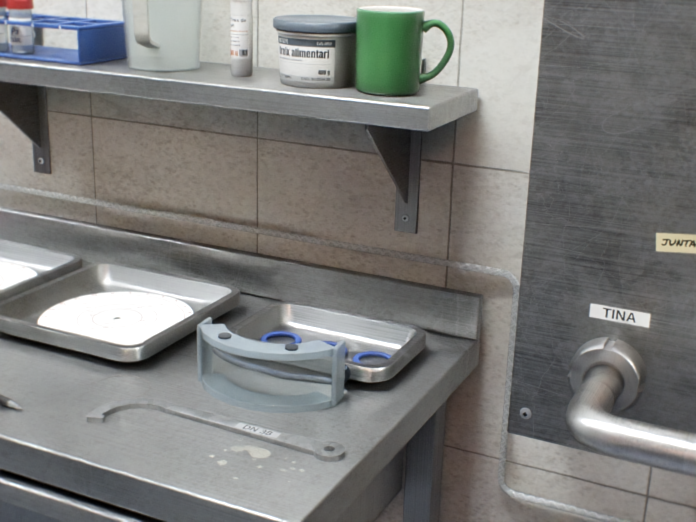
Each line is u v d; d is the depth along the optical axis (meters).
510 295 1.329
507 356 1.354
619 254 1.062
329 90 1.217
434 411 1.214
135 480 0.985
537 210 1.088
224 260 1.470
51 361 1.231
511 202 1.294
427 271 1.372
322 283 1.407
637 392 1.042
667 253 1.040
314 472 1.001
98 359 1.240
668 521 1.317
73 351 1.261
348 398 1.158
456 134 1.302
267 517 0.925
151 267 1.532
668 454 0.913
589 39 1.017
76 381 1.180
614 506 1.344
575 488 1.362
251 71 1.306
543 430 1.154
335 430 1.085
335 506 0.984
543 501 1.380
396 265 1.391
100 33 1.380
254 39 1.393
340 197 1.400
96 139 1.559
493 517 1.430
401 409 1.136
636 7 0.989
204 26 1.422
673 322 1.056
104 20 1.435
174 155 1.503
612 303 1.079
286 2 1.357
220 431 1.075
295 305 1.351
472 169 1.306
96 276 1.479
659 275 1.049
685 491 1.296
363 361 1.252
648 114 1.011
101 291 1.458
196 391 1.164
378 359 1.259
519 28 1.231
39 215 1.607
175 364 1.233
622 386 1.048
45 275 1.434
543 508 1.391
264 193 1.452
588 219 1.066
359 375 1.170
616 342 1.053
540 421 1.153
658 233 1.038
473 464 1.421
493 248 1.322
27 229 1.622
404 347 1.225
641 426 0.932
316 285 1.413
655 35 0.989
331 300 1.408
